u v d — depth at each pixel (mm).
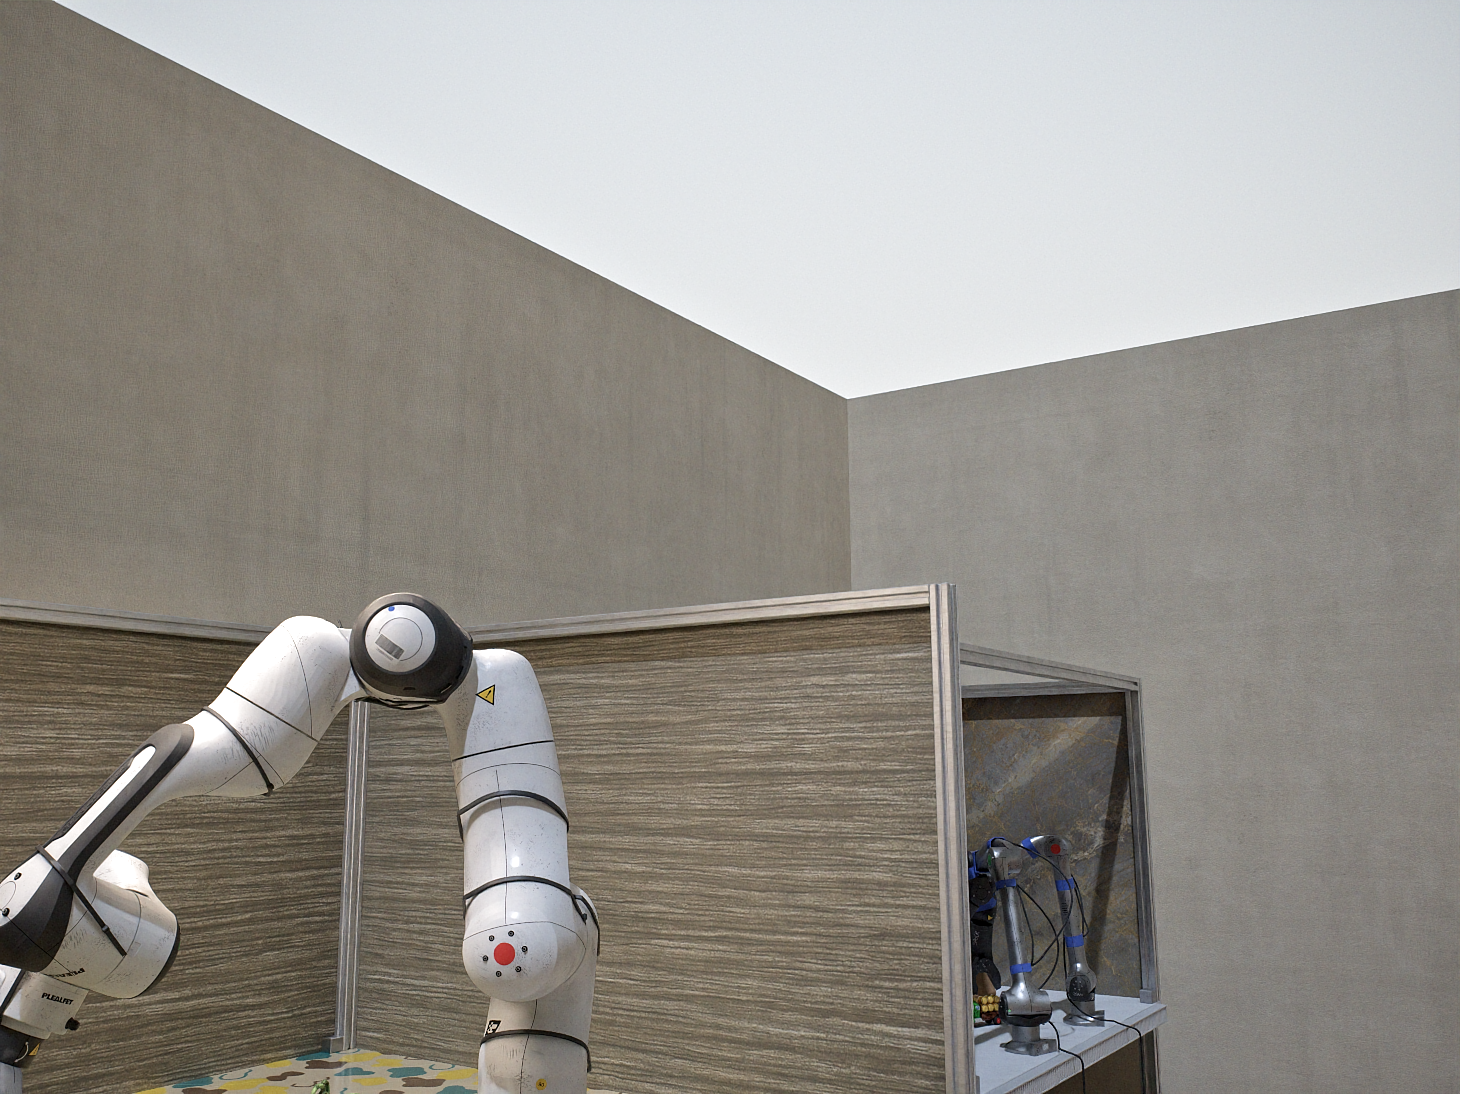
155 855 2216
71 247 2461
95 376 2476
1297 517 4160
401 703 1354
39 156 2426
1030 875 4042
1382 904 3872
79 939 1201
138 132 2607
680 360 4174
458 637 1326
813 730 2026
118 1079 2122
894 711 1953
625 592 3805
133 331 2553
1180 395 4423
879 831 1939
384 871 2511
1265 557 4196
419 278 3227
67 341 2436
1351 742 3980
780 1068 1974
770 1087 1979
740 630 2130
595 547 3708
